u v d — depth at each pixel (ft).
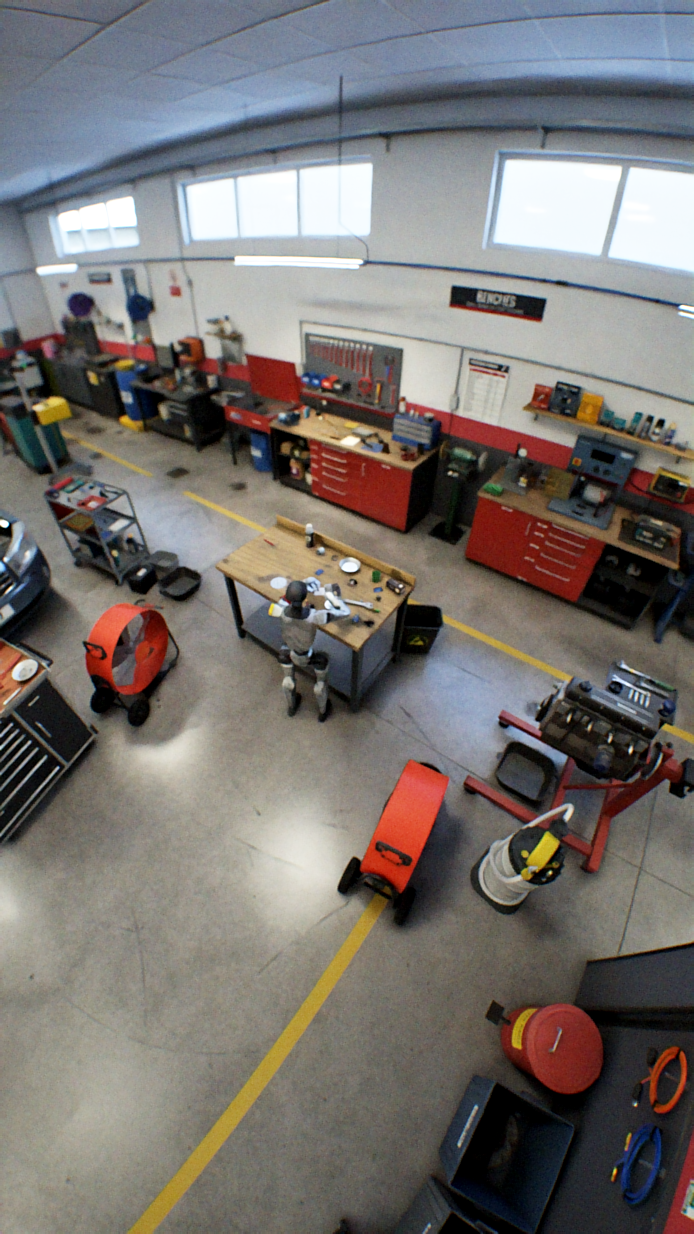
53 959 6.066
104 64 6.196
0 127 8.521
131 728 9.697
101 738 9.447
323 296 14.456
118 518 13.388
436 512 16.925
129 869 7.379
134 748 9.317
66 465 20.111
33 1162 3.858
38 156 12.262
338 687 10.157
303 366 16.627
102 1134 4.307
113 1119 4.479
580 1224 2.765
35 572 10.858
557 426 12.335
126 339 22.340
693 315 6.800
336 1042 5.529
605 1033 4.905
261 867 7.585
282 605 8.305
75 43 5.184
